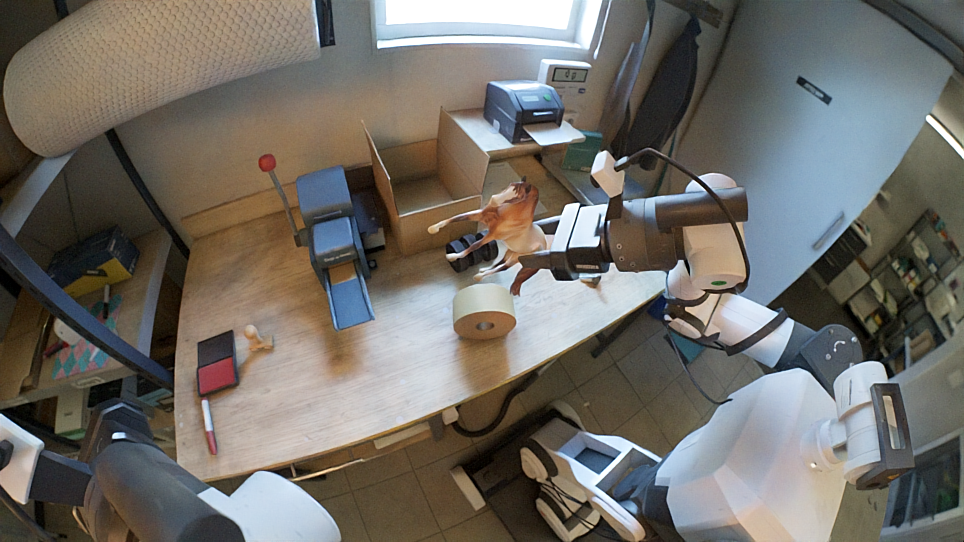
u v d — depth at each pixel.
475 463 1.025
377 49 0.685
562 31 0.960
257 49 0.283
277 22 0.266
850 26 0.522
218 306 0.616
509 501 0.939
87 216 0.469
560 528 0.765
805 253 1.082
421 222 0.726
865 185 0.707
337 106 0.748
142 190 0.541
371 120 0.830
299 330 0.618
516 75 0.931
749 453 0.209
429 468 1.131
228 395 0.486
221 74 0.289
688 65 1.024
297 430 0.477
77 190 0.411
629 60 0.977
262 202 0.803
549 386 1.440
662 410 1.359
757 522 0.146
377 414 0.528
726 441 0.254
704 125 1.486
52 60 0.104
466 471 1.138
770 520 0.139
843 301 1.930
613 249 0.328
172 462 0.108
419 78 0.802
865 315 1.684
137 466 0.062
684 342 1.646
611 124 1.196
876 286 1.558
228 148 0.656
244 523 0.081
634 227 0.310
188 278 0.648
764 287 1.353
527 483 0.990
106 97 0.187
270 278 0.696
